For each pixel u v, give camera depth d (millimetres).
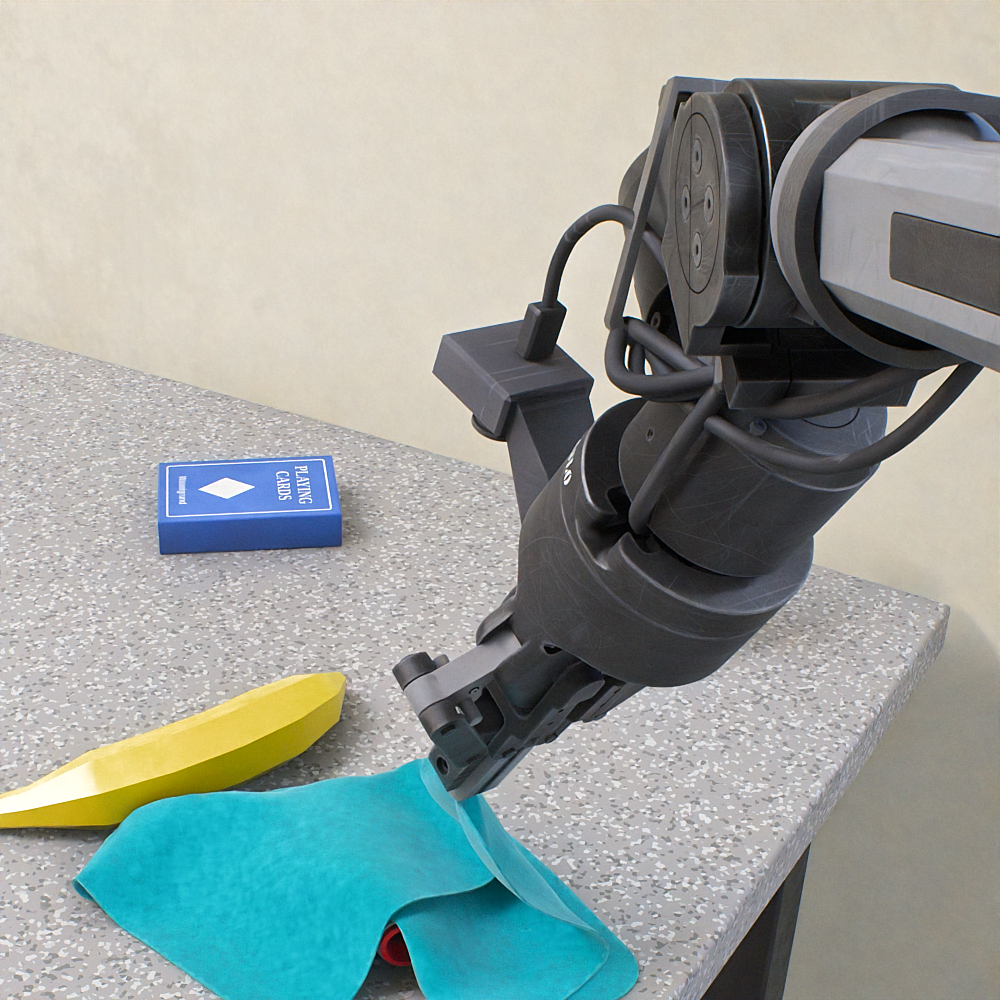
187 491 962
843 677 865
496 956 695
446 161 968
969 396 881
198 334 1116
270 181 1033
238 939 705
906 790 1012
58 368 1132
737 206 404
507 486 1013
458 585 926
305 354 1081
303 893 702
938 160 321
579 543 520
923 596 948
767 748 817
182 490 962
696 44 864
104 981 686
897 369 423
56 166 1109
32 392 1103
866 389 431
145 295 1123
